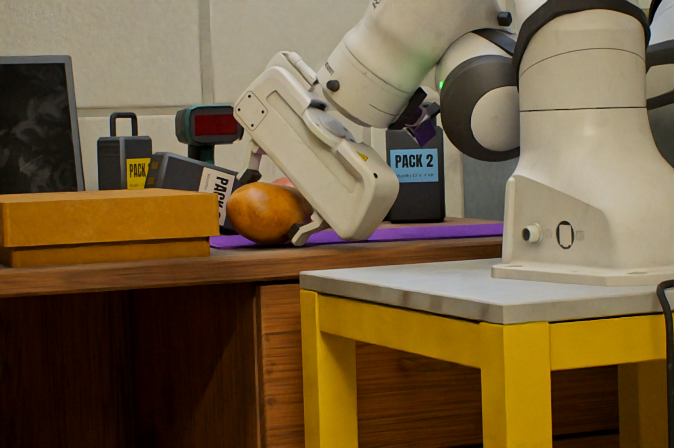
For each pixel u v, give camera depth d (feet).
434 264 5.348
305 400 5.244
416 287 4.580
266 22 7.498
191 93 7.388
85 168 7.238
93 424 7.099
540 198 4.735
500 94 5.109
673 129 6.665
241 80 7.466
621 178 4.595
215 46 7.419
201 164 6.322
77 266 5.204
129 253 5.284
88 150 7.240
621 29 4.734
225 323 5.810
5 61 6.939
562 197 4.657
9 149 6.841
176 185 6.269
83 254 5.236
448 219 7.143
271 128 5.636
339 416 5.175
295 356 5.494
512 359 4.097
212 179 6.341
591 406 5.879
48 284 5.167
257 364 5.512
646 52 5.185
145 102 7.318
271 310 5.460
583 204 4.586
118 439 7.138
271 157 5.633
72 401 7.065
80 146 6.951
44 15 7.153
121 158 6.817
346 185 5.472
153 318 6.756
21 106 6.908
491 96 5.109
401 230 6.316
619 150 4.687
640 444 5.626
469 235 5.884
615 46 4.726
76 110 6.987
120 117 6.900
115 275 5.238
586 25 4.712
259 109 5.667
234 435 5.771
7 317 6.959
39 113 6.924
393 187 5.475
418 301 4.499
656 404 5.645
